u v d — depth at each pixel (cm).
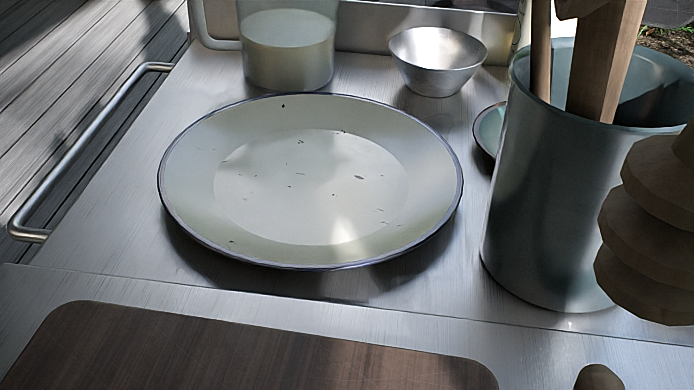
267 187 57.3
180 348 40.1
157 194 56.3
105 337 40.5
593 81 36.8
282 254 49.2
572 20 66.6
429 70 67.1
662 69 45.2
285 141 63.1
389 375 39.1
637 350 43.6
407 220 53.6
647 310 11.5
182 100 68.9
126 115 235.3
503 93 72.8
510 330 44.6
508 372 41.8
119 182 57.4
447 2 94.2
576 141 39.2
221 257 50.5
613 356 43.1
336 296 47.8
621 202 11.7
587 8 19.0
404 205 56.0
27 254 177.7
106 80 254.8
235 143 62.1
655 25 73.4
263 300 45.8
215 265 49.8
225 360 39.5
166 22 301.2
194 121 65.8
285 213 54.6
